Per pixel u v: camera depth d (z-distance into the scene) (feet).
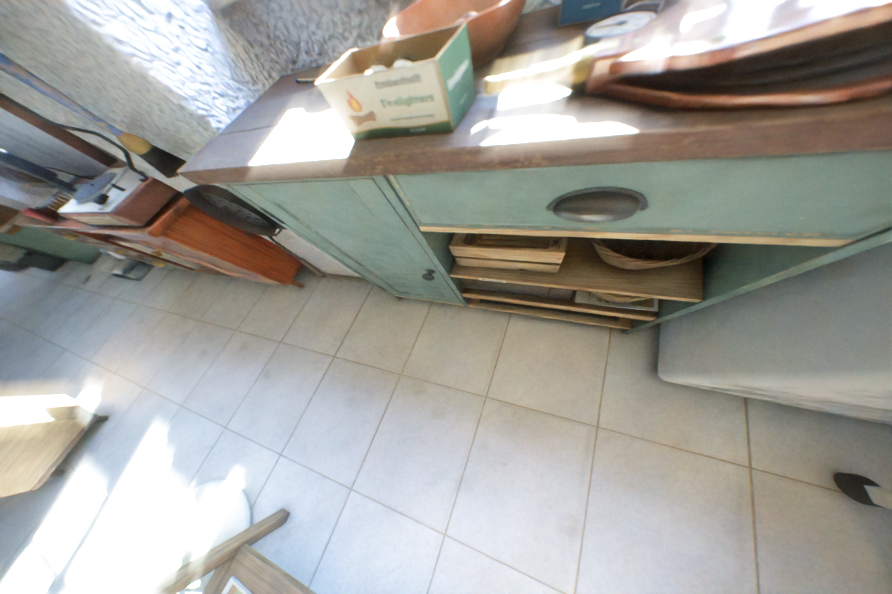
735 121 0.542
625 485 2.133
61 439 3.600
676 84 0.582
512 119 0.753
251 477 2.992
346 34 1.347
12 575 3.201
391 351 3.287
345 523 2.529
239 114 1.464
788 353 1.238
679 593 1.803
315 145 1.016
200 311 4.692
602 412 2.407
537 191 0.941
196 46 1.302
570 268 1.848
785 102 0.513
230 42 1.418
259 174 1.138
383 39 1.333
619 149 0.650
